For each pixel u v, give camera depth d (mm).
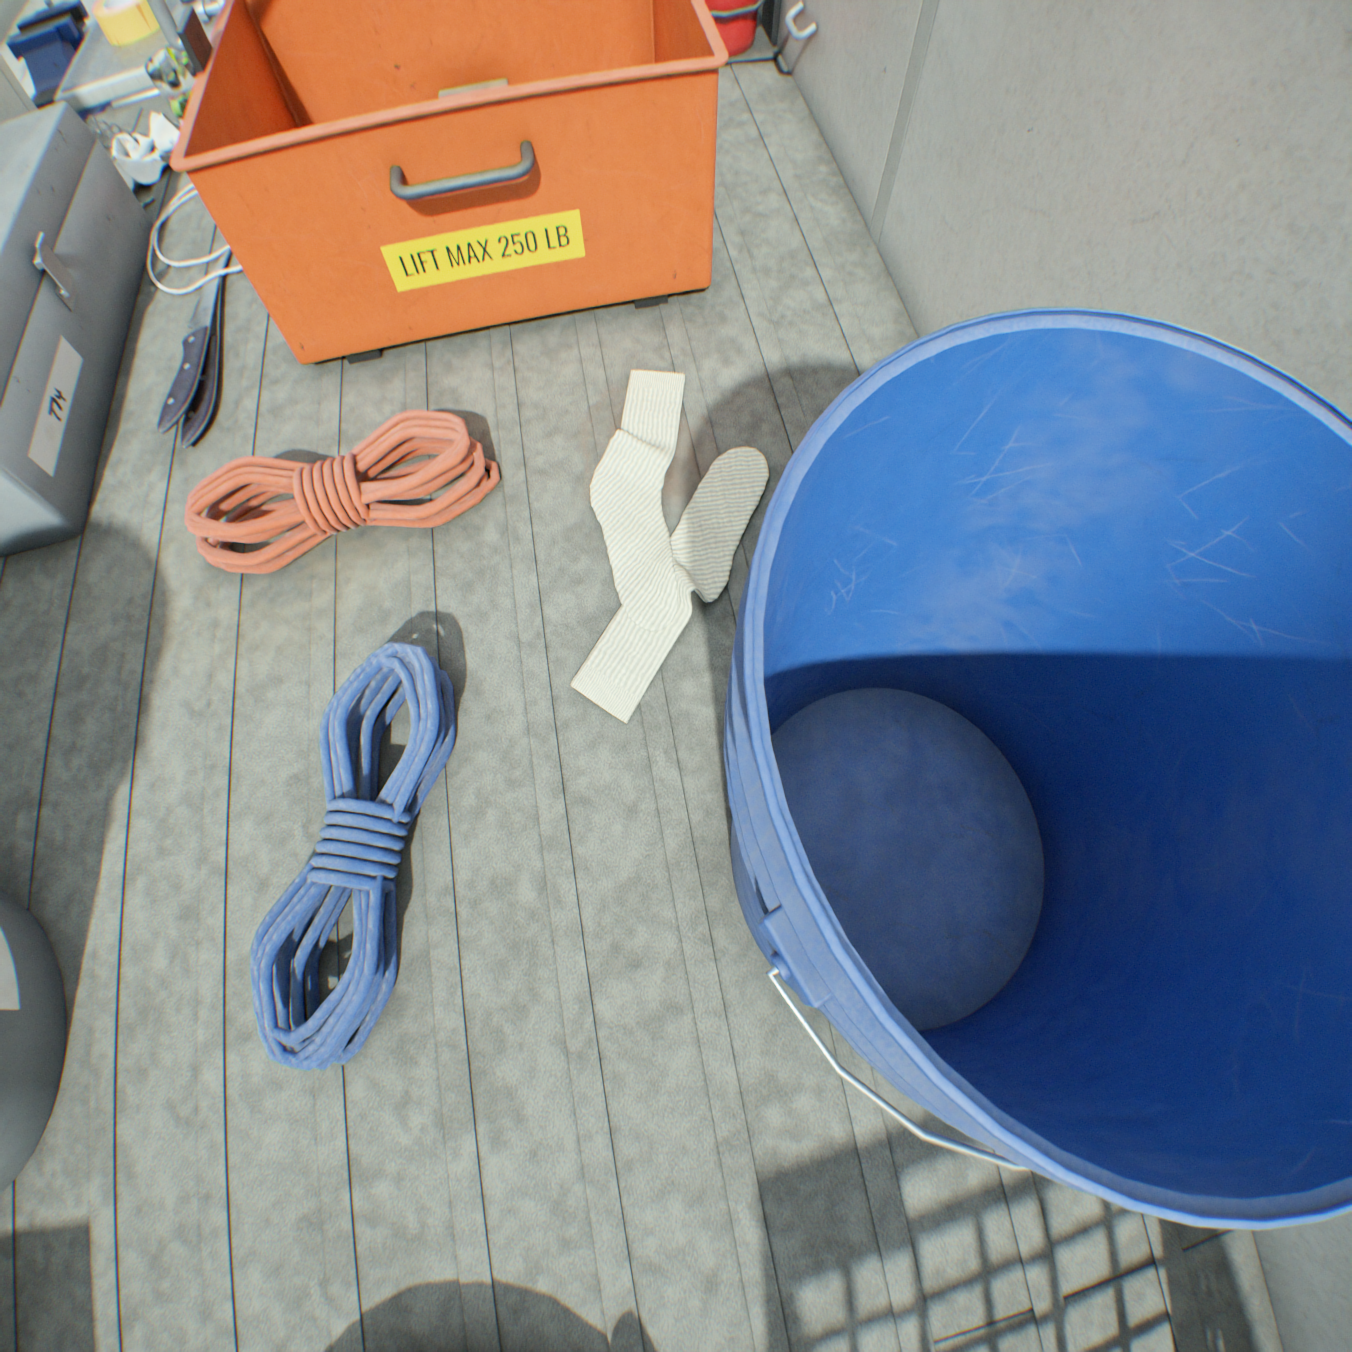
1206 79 339
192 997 510
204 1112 477
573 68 808
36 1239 440
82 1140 468
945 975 506
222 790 570
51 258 645
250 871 547
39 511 627
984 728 570
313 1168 466
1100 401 299
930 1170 460
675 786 566
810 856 541
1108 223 443
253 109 664
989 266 592
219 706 599
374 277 655
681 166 622
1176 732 387
